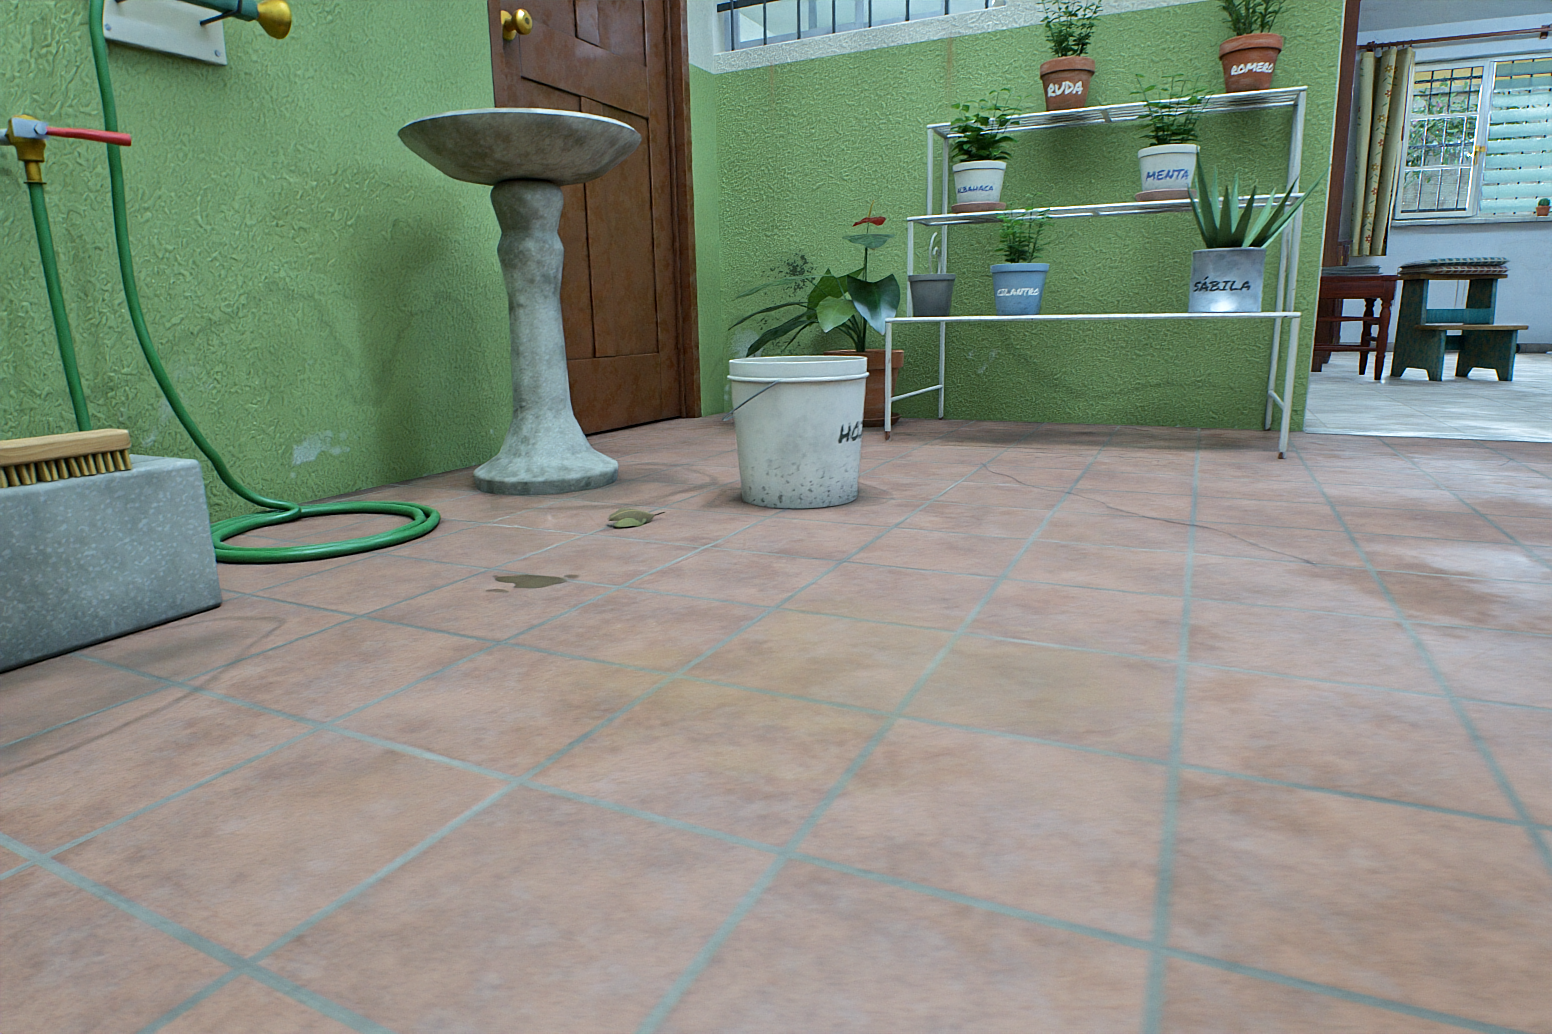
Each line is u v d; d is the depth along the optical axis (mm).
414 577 1089
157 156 1306
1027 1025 378
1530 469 1648
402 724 684
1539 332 6053
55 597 830
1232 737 631
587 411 2387
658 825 540
